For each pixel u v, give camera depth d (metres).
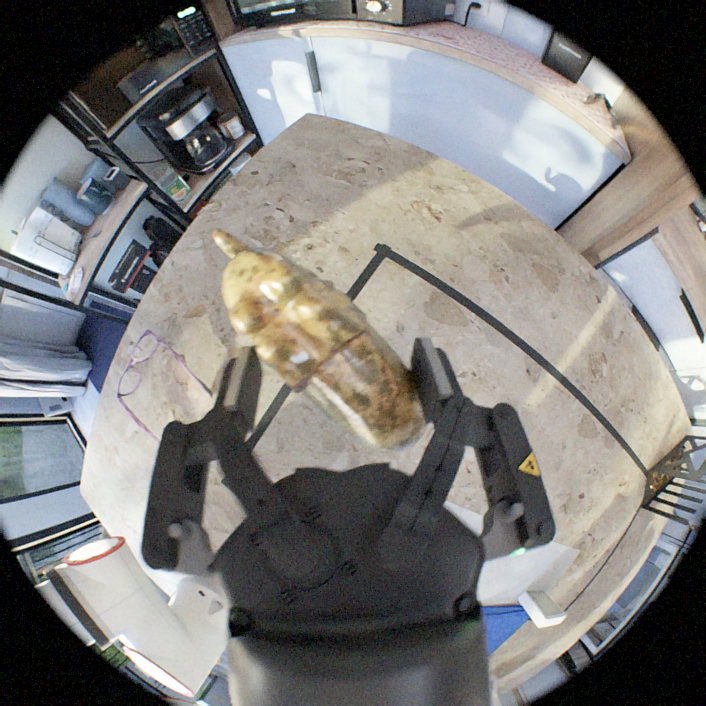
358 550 0.062
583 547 0.257
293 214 0.342
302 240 0.336
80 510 0.717
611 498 0.263
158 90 0.312
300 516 0.069
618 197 0.235
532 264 0.313
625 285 0.312
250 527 0.066
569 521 0.269
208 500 0.311
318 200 0.342
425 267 0.322
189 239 0.352
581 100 0.189
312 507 0.071
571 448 0.283
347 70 0.381
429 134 0.498
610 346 0.291
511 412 0.091
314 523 0.068
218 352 0.329
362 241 0.331
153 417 0.328
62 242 0.439
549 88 0.192
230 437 0.086
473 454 0.296
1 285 0.200
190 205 0.762
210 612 0.240
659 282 0.226
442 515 0.069
